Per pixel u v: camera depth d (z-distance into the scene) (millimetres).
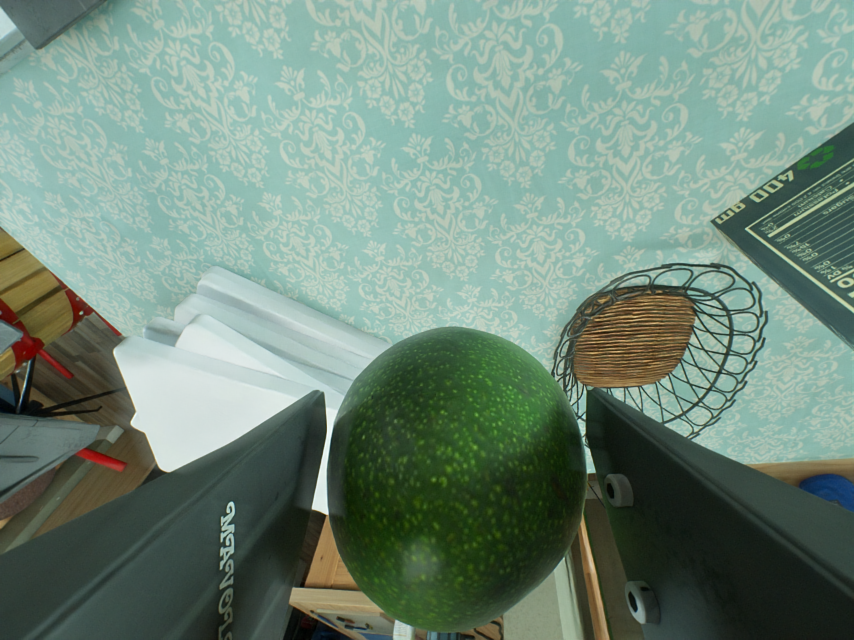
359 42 281
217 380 351
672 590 55
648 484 60
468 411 69
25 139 367
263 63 298
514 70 279
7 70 325
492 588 60
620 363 456
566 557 1349
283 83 305
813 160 282
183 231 414
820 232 250
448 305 432
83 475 2180
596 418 79
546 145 309
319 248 405
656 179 315
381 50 282
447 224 367
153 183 380
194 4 279
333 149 334
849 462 1384
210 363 355
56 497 2047
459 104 298
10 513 1507
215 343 347
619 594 1669
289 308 437
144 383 370
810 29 244
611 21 254
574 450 75
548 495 65
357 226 381
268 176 359
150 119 338
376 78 294
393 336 477
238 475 55
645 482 61
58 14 255
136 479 1976
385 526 64
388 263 406
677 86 273
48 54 314
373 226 379
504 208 349
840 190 254
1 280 742
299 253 412
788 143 286
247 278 446
